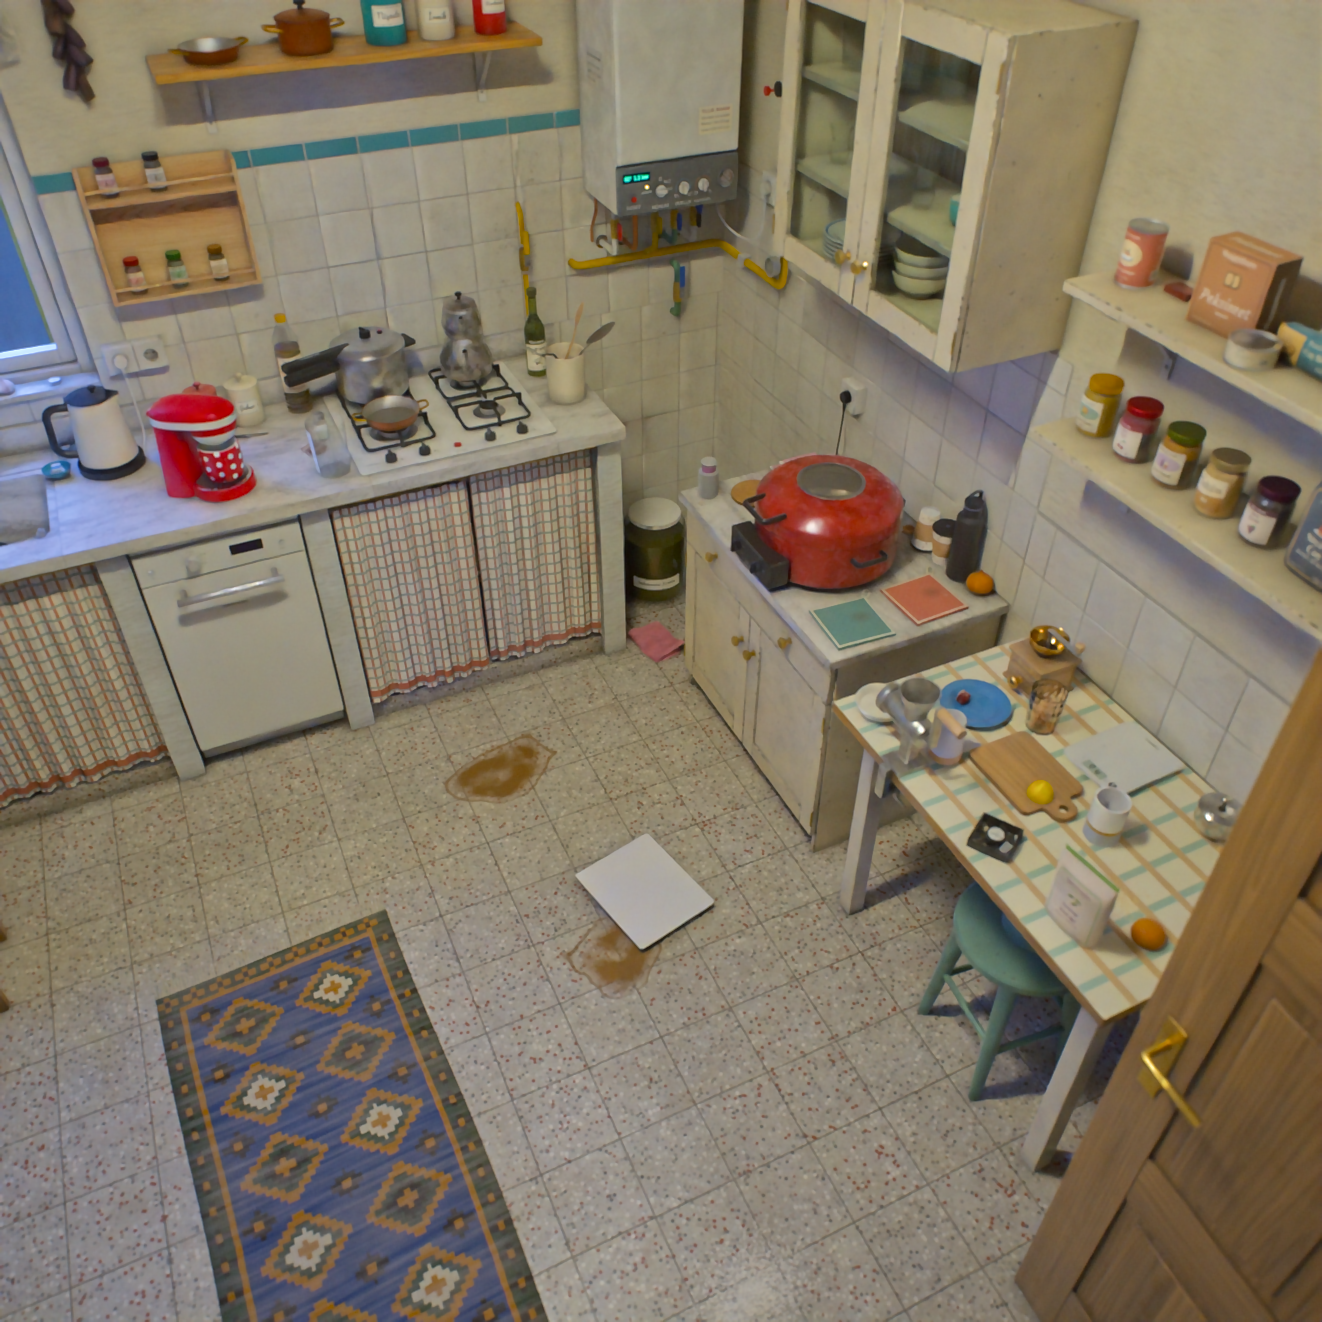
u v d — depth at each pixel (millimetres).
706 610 3556
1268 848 1454
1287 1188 1584
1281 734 1388
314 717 3610
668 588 4229
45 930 3120
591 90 3309
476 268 3585
